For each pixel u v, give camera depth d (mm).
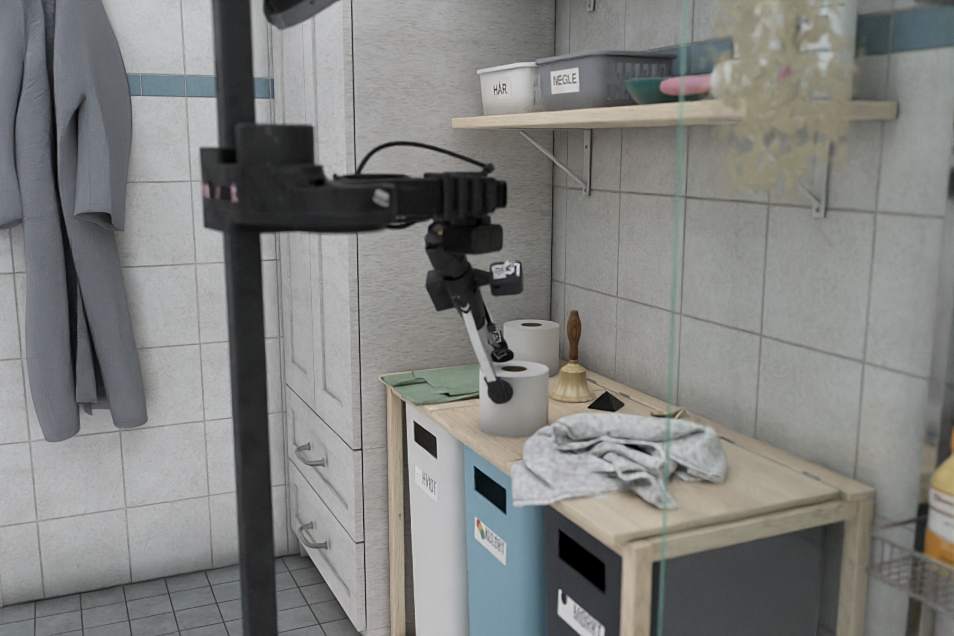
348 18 1733
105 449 2267
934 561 1002
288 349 2356
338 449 1989
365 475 1903
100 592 2305
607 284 1805
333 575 2112
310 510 2306
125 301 2139
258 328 1123
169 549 2374
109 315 2099
